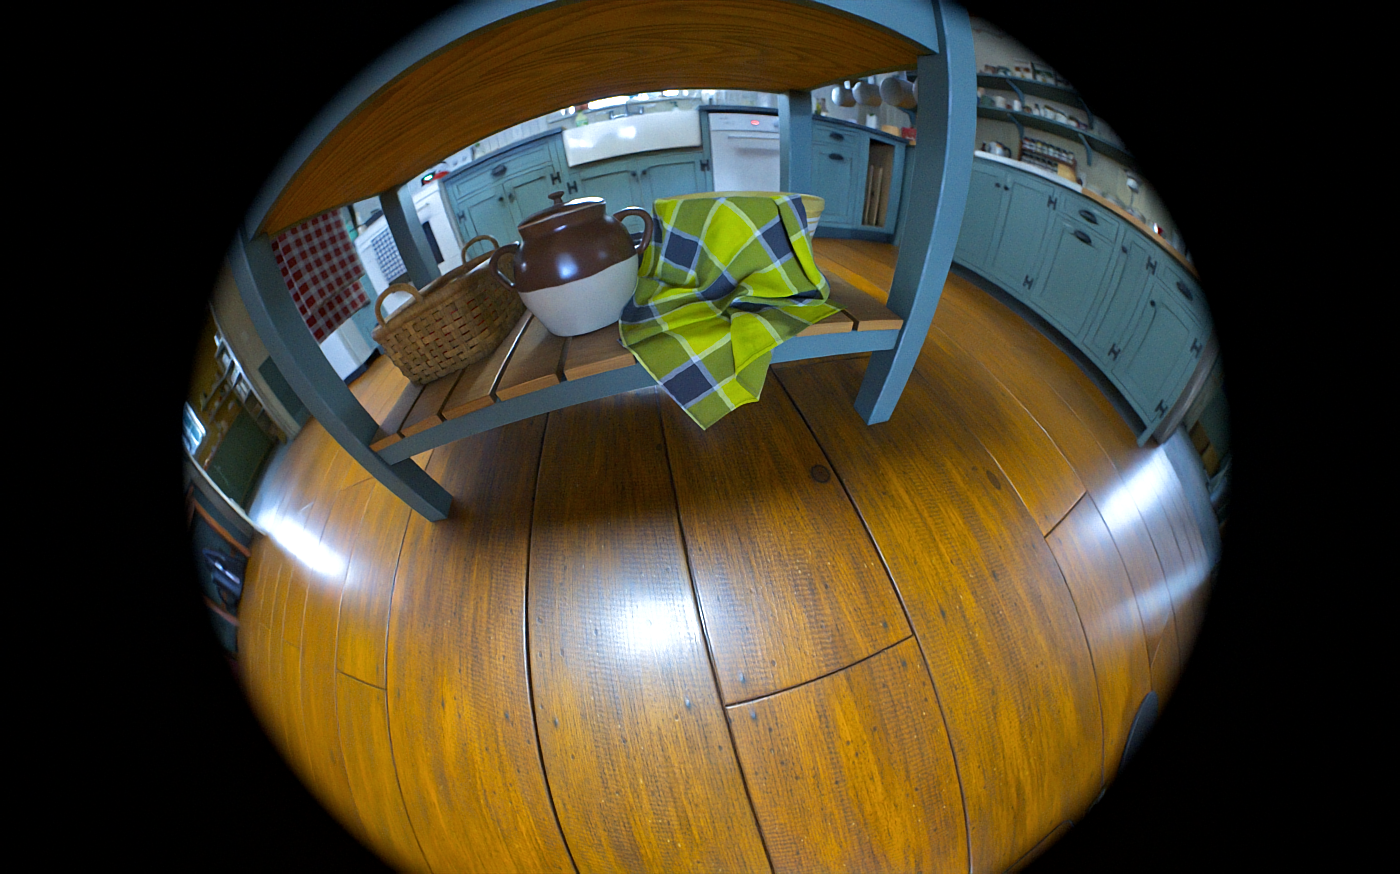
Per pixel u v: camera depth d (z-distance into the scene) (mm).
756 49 151
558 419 635
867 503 452
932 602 336
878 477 480
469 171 818
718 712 286
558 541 448
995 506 410
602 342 362
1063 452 456
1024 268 823
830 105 1137
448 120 140
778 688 299
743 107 898
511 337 423
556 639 349
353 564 396
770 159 1195
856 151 1139
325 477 618
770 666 318
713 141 1076
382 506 508
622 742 260
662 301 425
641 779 226
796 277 388
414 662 290
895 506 442
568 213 257
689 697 300
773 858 134
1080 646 190
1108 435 462
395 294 1091
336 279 222
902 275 341
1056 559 312
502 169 890
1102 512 325
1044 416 540
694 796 211
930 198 225
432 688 268
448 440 355
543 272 285
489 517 481
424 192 741
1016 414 551
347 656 248
